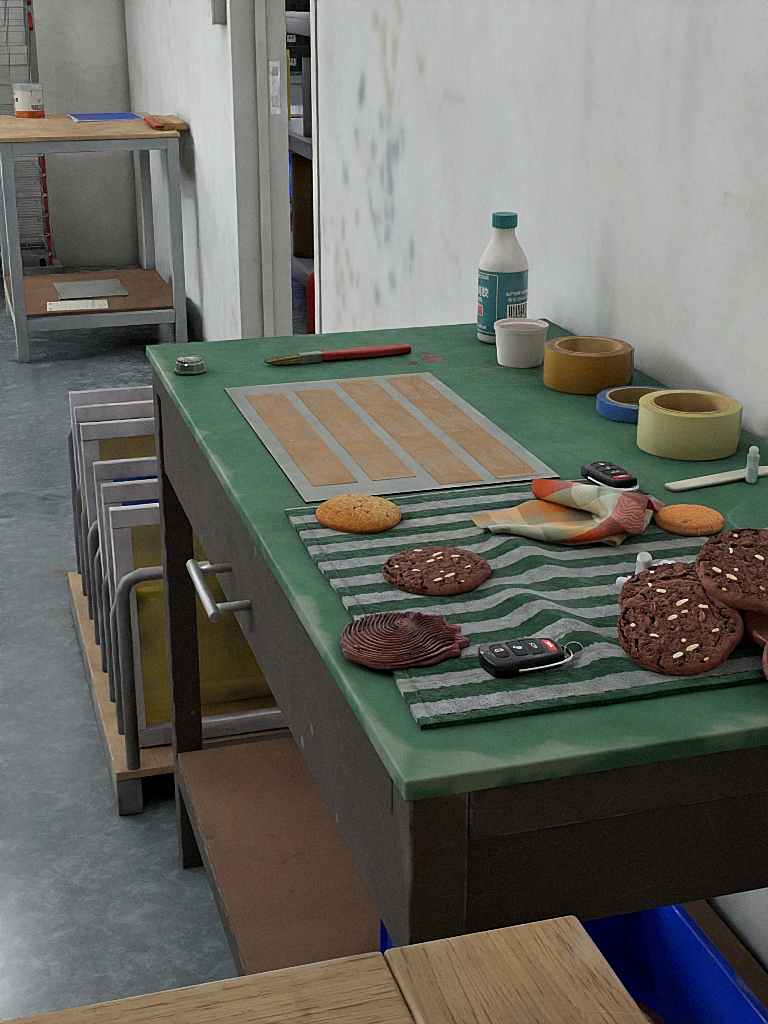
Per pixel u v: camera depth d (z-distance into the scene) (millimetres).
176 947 2033
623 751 950
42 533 3529
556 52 2022
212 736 2418
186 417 1669
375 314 3029
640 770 965
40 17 6318
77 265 6708
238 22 4169
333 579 1201
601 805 965
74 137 4861
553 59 2034
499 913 1022
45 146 4849
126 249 6747
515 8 2148
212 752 2141
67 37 6375
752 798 1053
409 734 967
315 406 1686
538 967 616
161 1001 596
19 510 3680
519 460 1499
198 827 1978
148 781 2449
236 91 4230
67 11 6340
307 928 1747
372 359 1900
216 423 1632
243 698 2446
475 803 936
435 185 2577
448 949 627
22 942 2044
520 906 1025
